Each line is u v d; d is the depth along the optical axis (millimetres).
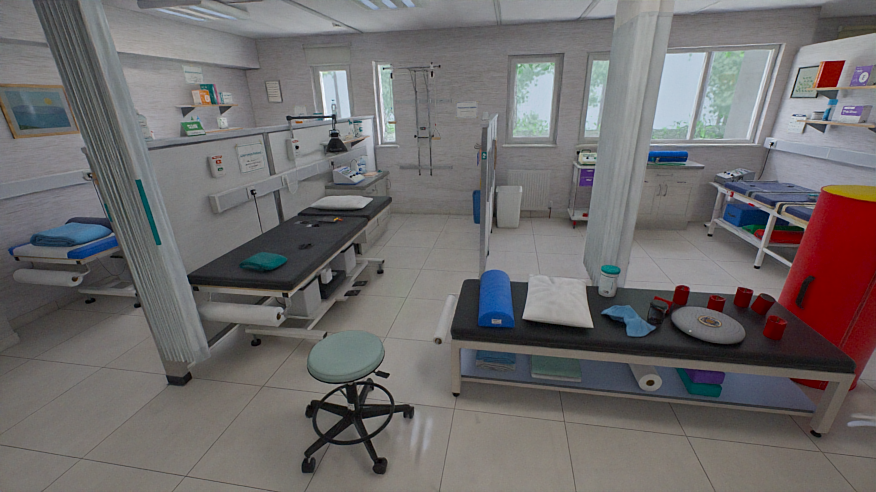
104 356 2609
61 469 1797
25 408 2170
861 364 2074
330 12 3798
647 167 4479
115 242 2961
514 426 1975
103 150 1674
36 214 3071
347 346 1806
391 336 2756
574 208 4824
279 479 1725
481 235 3274
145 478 1744
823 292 2028
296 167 3356
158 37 3796
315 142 3770
